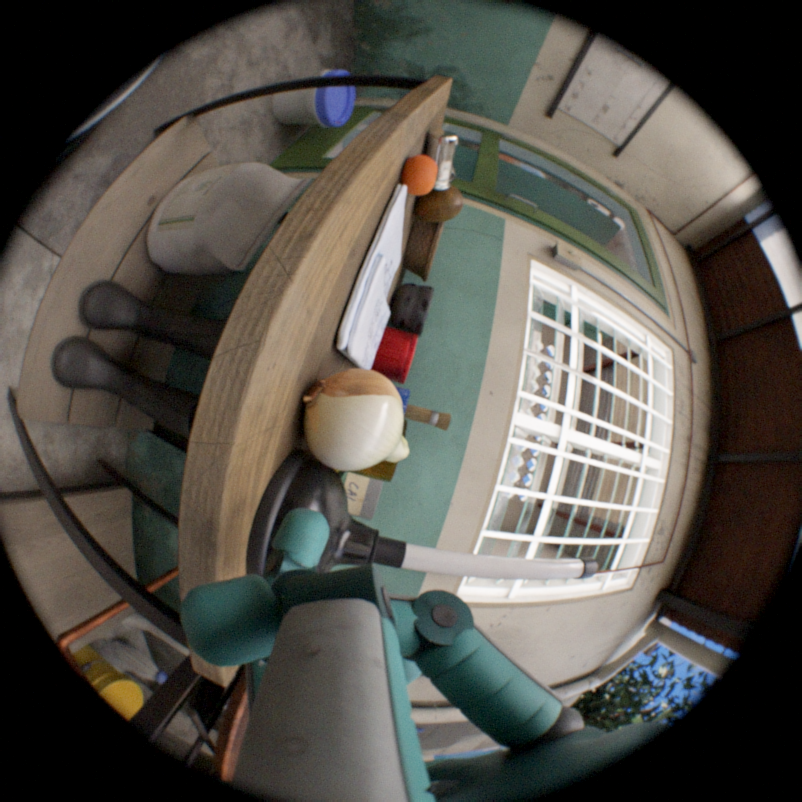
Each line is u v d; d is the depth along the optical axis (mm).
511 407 640
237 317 105
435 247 445
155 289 424
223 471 97
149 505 410
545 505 634
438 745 433
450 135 217
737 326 548
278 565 79
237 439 100
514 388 647
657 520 636
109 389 308
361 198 142
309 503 150
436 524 588
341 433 156
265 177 364
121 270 292
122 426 417
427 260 474
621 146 579
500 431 626
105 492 326
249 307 106
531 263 729
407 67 570
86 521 245
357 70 604
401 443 206
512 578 183
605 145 657
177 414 338
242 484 111
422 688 506
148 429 524
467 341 648
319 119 562
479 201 730
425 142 243
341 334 206
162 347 522
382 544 182
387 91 782
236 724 82
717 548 420
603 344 2583
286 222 114
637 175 709
